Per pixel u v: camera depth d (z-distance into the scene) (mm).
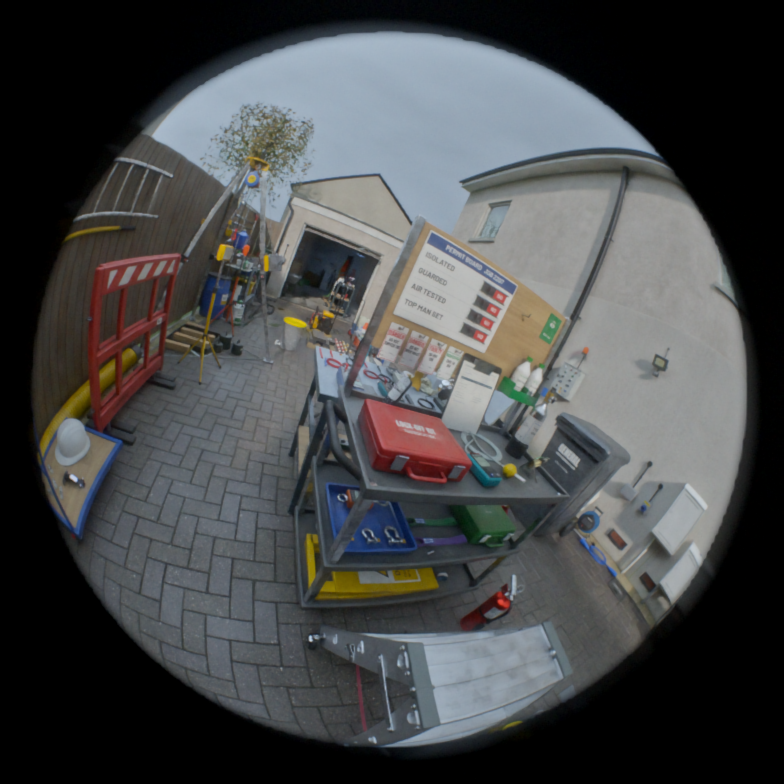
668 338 2045
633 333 2478
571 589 1532
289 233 5791
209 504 1185
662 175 1600
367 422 795
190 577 810
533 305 1047
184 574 804
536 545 1939
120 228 1003
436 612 1156
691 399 1709
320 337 4022
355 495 996
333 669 729
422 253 834
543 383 3613
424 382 1743
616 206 2580
